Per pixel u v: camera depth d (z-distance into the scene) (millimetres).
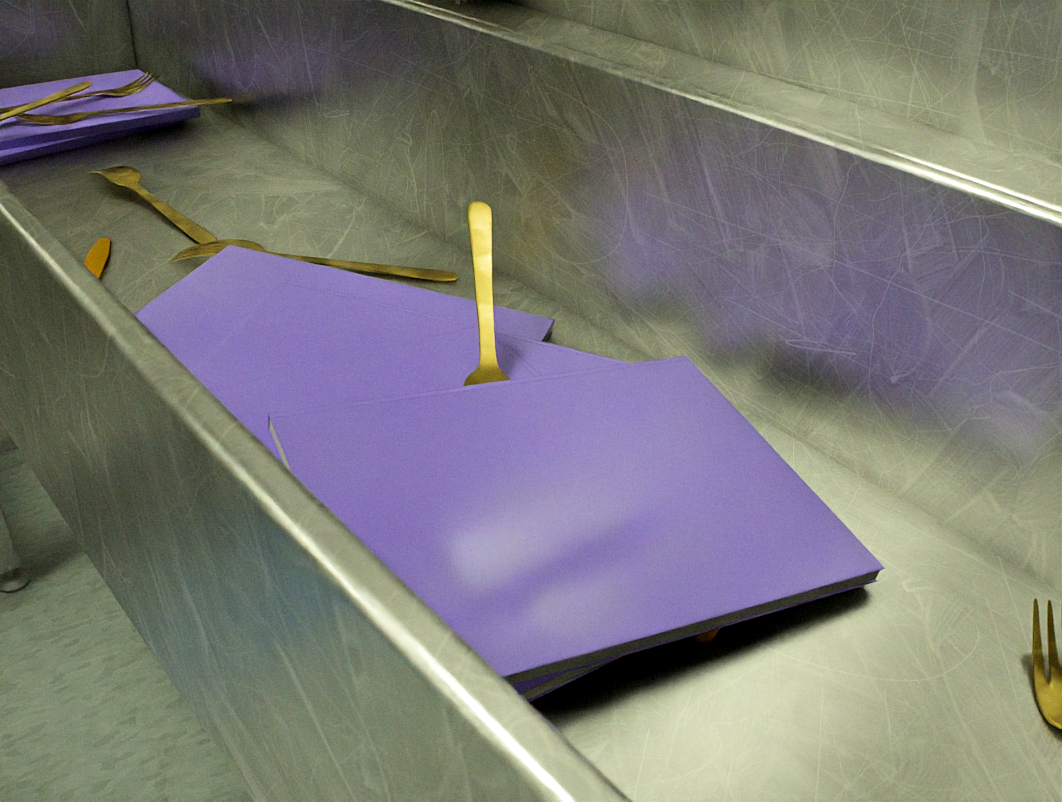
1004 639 420
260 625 254
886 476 504
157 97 976
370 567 201
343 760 239
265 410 479
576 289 649
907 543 472
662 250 575
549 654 368
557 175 624
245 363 524
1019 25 441
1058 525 437
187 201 795
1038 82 443
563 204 629
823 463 526
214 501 247
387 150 770
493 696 174
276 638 247
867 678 399
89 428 343
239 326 552
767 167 496
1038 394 424
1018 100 454
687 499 452
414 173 752
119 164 863
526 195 655
